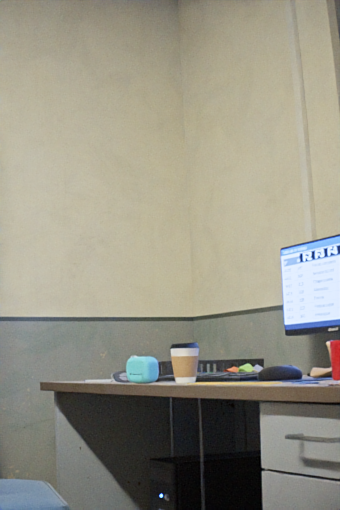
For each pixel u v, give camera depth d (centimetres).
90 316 331.3
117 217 342.3
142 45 359.8
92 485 280.2
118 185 344.8
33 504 186.9
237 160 320.3
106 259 337.6
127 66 355.5
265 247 300.9
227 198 326.0
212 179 337.0
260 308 302.0
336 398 142.9
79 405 283.5
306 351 275.8
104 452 283.7
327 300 243.9
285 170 291.4
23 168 331.9
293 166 287.1
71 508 276.3
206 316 336.7
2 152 330.0
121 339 334.1
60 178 336.6
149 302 340.9
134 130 351.5
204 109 344.7
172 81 361.8
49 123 338.9
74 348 326.8
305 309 253.4
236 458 260.7
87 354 328.2
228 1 329.3
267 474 164.6
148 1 364.8
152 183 350.2
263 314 300.1
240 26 320.8
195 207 348.7
